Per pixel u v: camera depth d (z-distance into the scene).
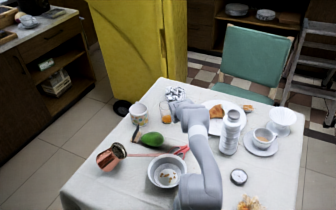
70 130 2.183
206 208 0.414
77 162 1.922
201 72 2.829
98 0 1.585
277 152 1.037
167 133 1.132
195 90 1.370
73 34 2.110
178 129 1.149
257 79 1.687
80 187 0.933
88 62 2.421
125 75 1.988
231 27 1.614
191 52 3.182
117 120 2.265
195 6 2.722
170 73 1.869
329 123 2.059
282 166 0.985
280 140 1.086
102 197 0.901
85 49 2.318
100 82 2.724
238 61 1.693
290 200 0.876
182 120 0.605
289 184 0.923
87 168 0.998
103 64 3.006
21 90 1.812
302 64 2.392
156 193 0.909
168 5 1.527
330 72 2.360
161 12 1.561
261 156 1.024
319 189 1.706
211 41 2.921
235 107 1.229
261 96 1.731
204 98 1.316
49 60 2.099
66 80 2.372
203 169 0.433
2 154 1.813
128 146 1.079
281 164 0.992
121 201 0.888
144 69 1.921
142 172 0.978
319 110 2.307
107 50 1.852
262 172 0.966
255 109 1.241
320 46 2.156
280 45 1.496
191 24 2.881
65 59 2.221
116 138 1.115
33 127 1.996
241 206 0.815
